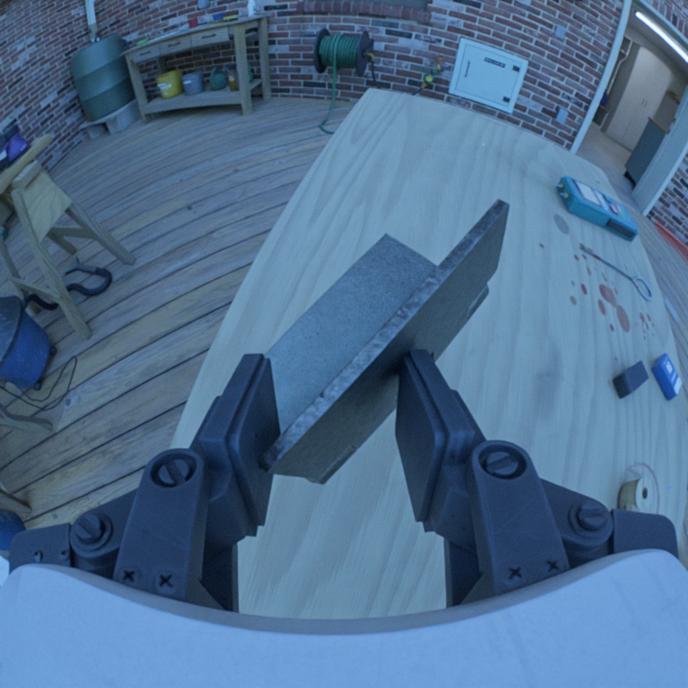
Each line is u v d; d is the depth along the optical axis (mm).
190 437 189
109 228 1384
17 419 697
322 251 262
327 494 179
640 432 196
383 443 194
